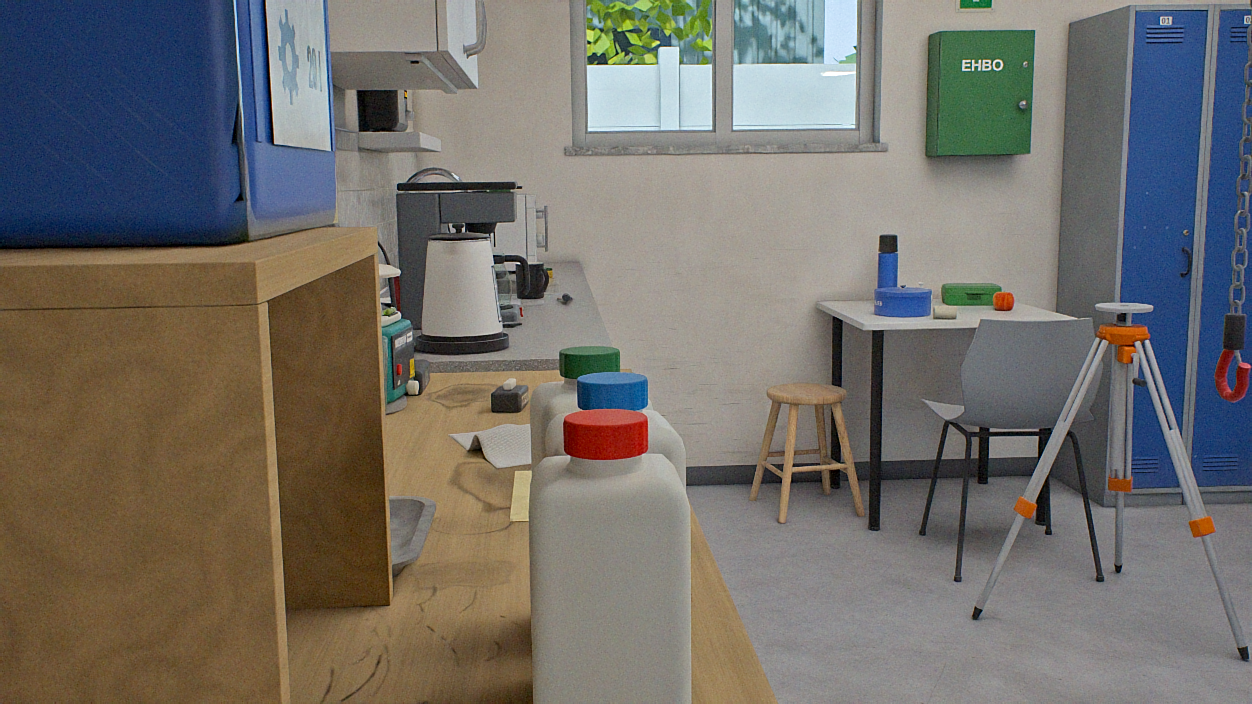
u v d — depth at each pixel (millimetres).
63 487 538
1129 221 4176
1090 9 4535
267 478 544
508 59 4414
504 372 2042
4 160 626
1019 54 4391
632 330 4599
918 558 3787
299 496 913
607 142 4583
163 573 547
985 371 3506
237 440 540
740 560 3788
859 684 2860
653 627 588
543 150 4472
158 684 555
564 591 582
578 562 580
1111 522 4152
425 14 2064
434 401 1784
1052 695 2790
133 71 624
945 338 4690
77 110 625
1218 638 3120
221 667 556
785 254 4596
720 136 4609
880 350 3991
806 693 2813
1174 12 4076
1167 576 3597
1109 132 4227
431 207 2518
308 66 790
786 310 4629
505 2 4382
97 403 533
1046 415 3542
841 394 4225
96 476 538
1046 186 4627
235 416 539
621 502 579
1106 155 4252
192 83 627
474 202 2522
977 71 4389
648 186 4520
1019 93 4412
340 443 909
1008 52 4387
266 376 543
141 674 554
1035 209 4637
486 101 4431
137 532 543
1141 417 4288
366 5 2055
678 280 4582
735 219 4562
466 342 2189
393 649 844
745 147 4517
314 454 909
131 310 528
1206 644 3081
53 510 539
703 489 4650
